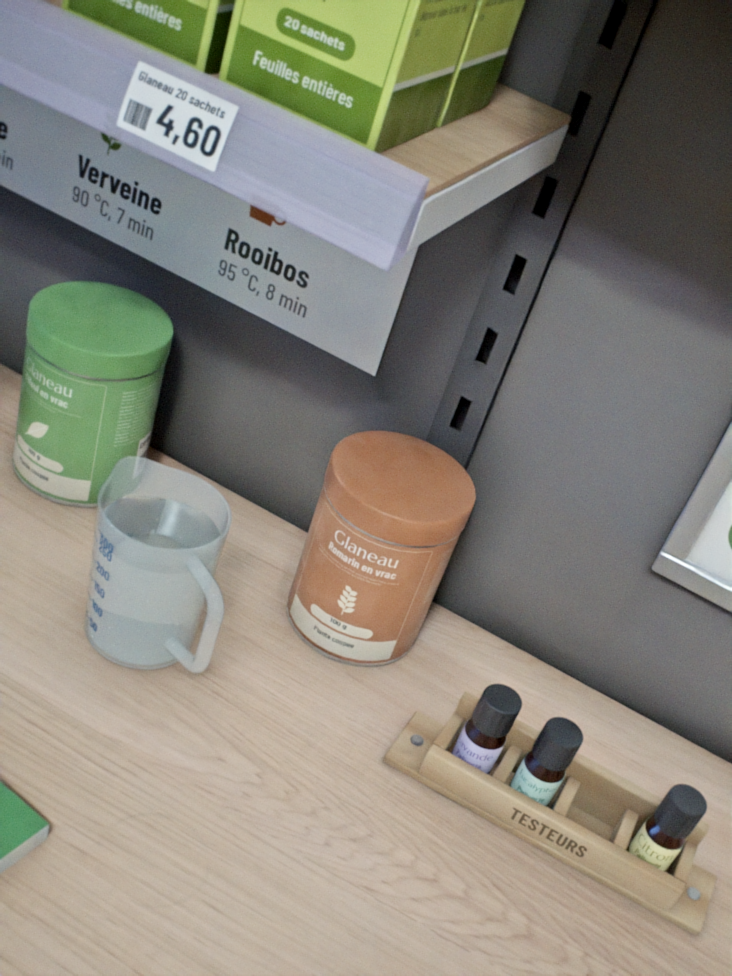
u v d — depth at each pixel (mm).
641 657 771
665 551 714
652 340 663
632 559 738
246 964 547
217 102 461
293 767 652
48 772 594
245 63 466
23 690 630
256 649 714
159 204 744
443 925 602
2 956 509
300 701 692
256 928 564
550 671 788
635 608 755
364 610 701
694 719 779
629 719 776
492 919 614
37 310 702
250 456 817
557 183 667
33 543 721
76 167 754
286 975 550
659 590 741
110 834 578
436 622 789
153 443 846
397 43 438
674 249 633
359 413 764
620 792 669
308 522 825
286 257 727
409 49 443
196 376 801
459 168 489
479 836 656
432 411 742
